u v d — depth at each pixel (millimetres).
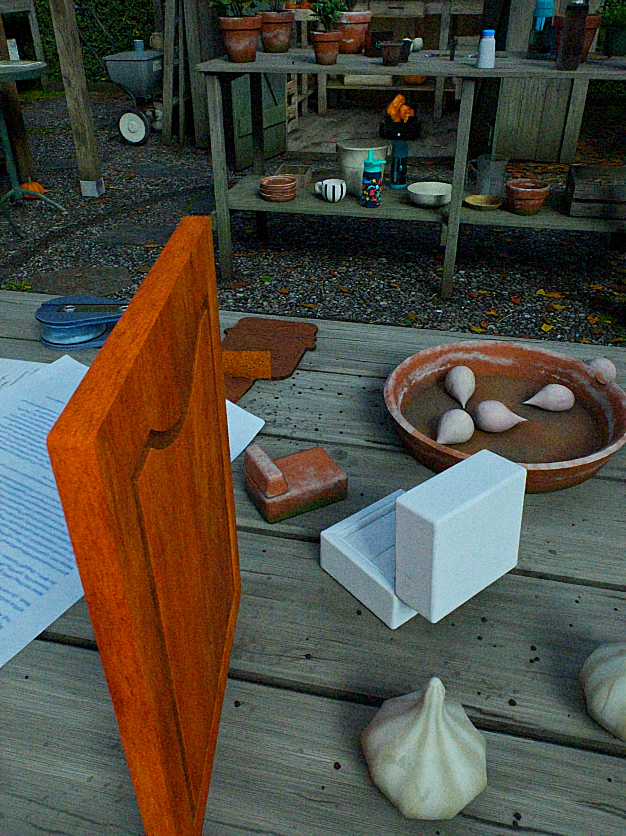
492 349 559
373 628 360
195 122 4884
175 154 4868
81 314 619
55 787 293
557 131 4404
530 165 4470
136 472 182
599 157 4647
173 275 219
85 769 299
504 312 2643
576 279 2904
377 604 360
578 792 288
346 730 313
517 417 497
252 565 399
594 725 314
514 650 348
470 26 5904
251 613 369
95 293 2820
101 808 285
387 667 340
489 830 276
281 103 4576
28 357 612
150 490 190
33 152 4966
